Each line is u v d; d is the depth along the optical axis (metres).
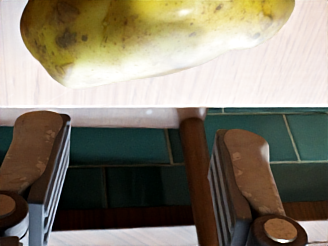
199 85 0.316
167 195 0.885
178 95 0.319
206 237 0.684
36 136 0.146
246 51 0.302
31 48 0.238
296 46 0.305
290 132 1.005
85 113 0.743
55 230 0.754
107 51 0.220
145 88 0.312
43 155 0.140
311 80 0.324
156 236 0.793
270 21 0.220
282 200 0.908
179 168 0.921
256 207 0.134
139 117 0.762
